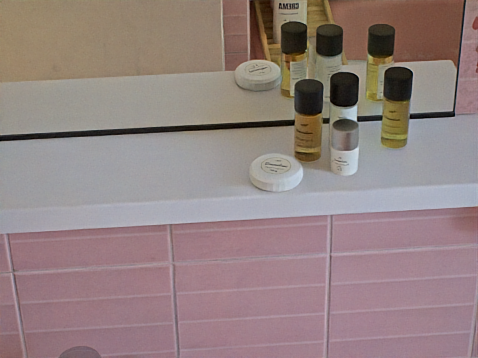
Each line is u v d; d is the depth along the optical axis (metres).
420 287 1.551
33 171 1.311
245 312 1.551
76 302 1.519
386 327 1.586
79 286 1.505
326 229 1.485
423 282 1.546
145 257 1.488
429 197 1.282
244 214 1.276
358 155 1.328
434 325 1.591
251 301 1.541
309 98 1.265
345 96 1.281
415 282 1.545
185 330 1.561
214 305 1.541
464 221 1.494
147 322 1.548
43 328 1.540
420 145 1.344
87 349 1.481
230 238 1.481
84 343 1.560
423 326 1.590
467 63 1.364
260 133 1.371
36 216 1.256
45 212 1.254
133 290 1.515
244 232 1.477
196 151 1.341
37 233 1.453
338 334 1.586
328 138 1.360
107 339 1.559
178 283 1.515
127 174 1.303
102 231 1.459
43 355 1.567
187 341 1.572
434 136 1.360
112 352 1.573
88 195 1.270
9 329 1.536
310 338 1.586
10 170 1.314
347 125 1.272
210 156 1.331
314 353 1.602
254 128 1.381
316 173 1.299
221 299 1.536
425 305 1.569
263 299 1.541
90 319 1.537
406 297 1.558
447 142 1.348
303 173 1.299
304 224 1.477
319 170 1.304
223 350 1.586
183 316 1.547
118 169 1.312
